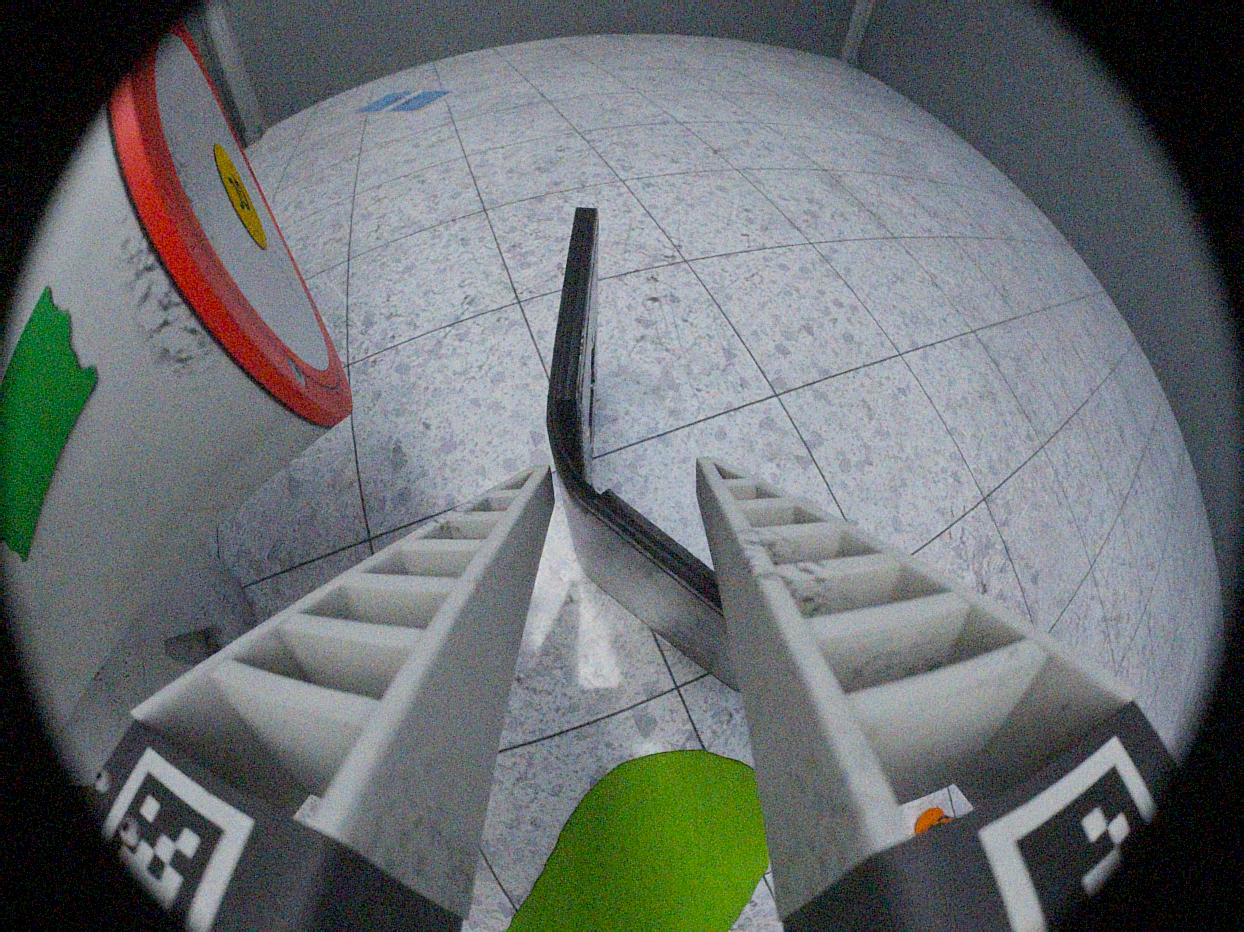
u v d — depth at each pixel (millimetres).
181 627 110
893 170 360
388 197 282
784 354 231
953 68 421
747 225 277
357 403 207
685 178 298
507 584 64
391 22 363
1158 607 171
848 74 573
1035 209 437
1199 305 170
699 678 166
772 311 243
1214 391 181
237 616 146
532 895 122
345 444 198
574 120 338
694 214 277
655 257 255
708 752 153
